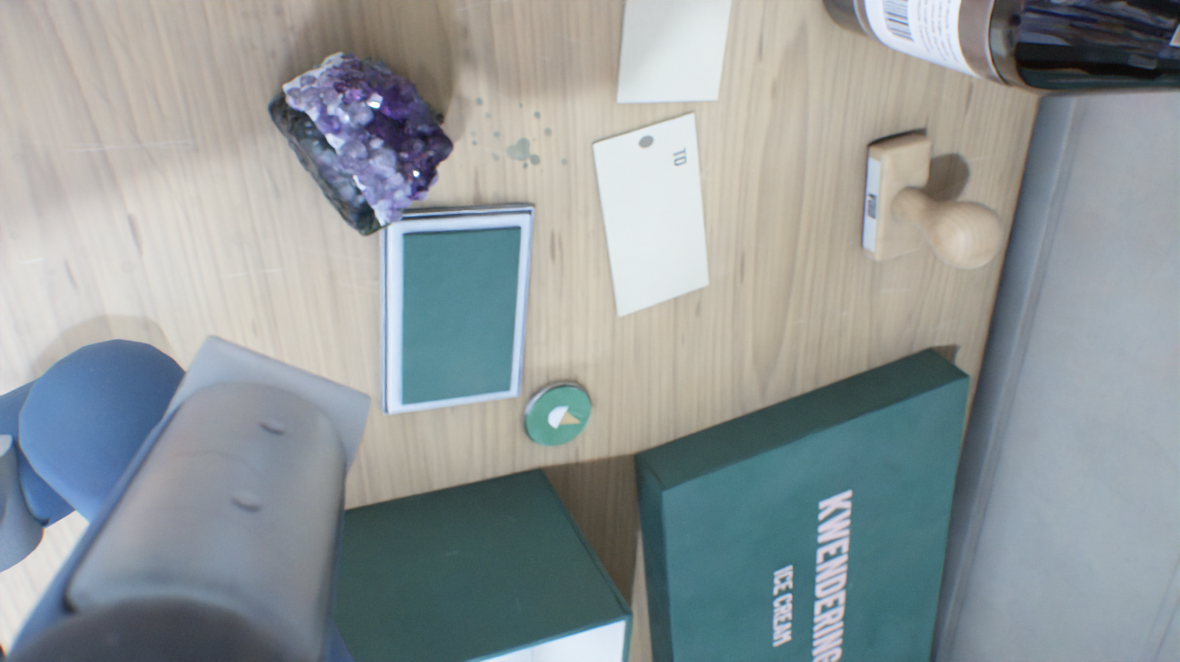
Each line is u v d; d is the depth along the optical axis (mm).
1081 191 527
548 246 435
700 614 548
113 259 361
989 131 513
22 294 354
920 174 484
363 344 420
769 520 534
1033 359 585
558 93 403
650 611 575
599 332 469
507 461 483
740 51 429
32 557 403
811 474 530
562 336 461
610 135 422
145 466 73
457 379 434
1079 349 552
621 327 473
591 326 466
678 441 521
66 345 369
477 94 389
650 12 401
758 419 531
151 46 334
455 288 412
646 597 575
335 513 79
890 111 479
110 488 114
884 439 542
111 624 50
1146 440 523
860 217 504
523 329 443
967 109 499
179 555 59
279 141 366
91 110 335
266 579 60
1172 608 532
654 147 432
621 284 459
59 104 330
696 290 482
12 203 339
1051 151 540
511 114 399
